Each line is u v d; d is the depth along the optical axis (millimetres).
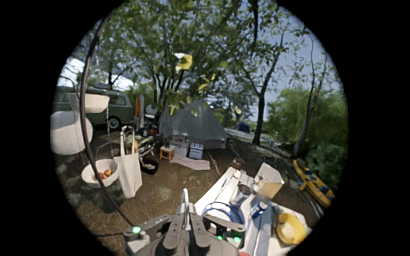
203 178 1524
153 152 2059
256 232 208
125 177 512
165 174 1410
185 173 1576
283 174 1843
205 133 2889
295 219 200
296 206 696
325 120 1877
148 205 739
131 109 3154
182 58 338
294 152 3223
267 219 267
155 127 3600
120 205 567
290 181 1466
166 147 1867
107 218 347
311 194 784
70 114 195
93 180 286
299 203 728
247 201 423
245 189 411
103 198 510
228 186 569
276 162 2757
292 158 3232
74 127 215
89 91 1497
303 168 1902
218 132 3268
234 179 662
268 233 184
